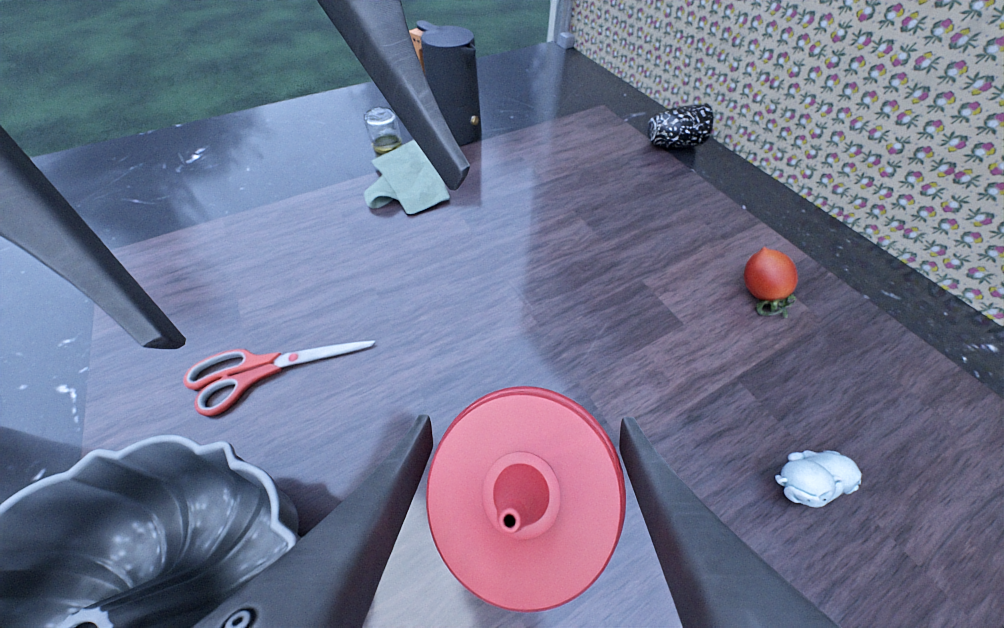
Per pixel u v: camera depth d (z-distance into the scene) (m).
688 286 0.514
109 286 0.062
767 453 0.388
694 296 0.504
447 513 0.081
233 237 0.558
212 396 0.416
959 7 0.416
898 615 0.314
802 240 0.571
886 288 0.519
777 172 0.653
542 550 0.077
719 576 0.055
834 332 0.474
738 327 0.477
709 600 0.053
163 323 0.069
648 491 0.077
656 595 0.320
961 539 0.346
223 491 0.349
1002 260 0.463
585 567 0.075
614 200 0.617
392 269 0.526
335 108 0.779
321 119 0.754
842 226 0.590
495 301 0.496
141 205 0.600
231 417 0.403
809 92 0.567
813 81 0.558
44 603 0.292
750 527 0.349
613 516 0.078
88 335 0.462
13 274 0.516
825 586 0.325
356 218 0.585
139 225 0.574
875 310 0.494
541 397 0.089
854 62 0.510
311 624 0.051
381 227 0.574
